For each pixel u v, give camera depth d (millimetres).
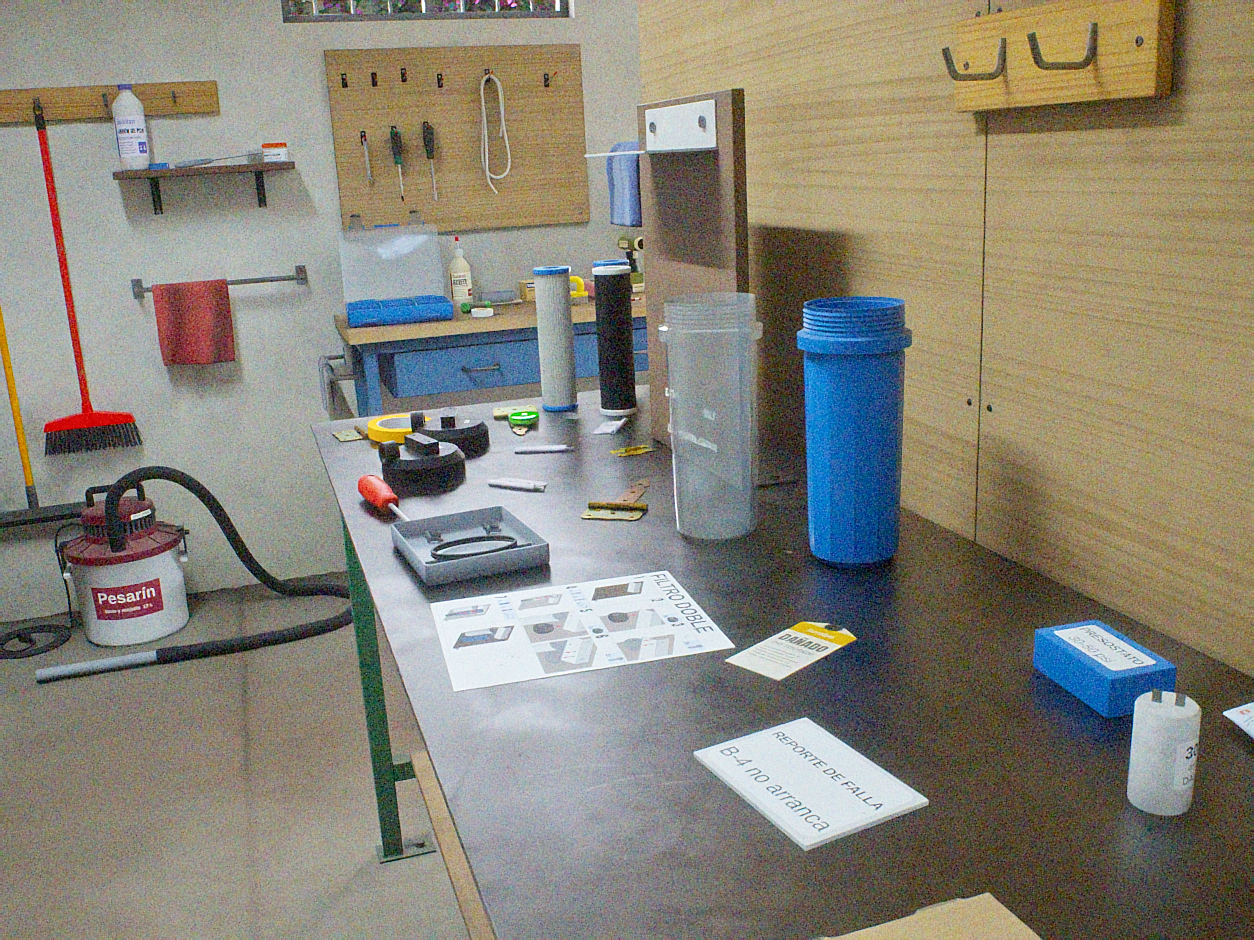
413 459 1587
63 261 3252
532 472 1631
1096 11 960
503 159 3635
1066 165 1053
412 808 2365
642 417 1939
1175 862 681
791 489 1485
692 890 684
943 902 655
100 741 2709
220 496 3613
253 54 3342
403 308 3257
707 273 1500
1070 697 894
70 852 2255
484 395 3815
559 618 1103
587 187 3745
